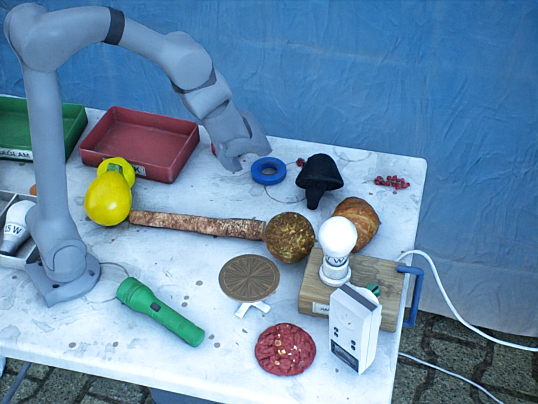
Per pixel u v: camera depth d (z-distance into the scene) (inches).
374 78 61.91
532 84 58.87
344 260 45.13
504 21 55.79
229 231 51.25
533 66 57.78
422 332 81.24
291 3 59.33
